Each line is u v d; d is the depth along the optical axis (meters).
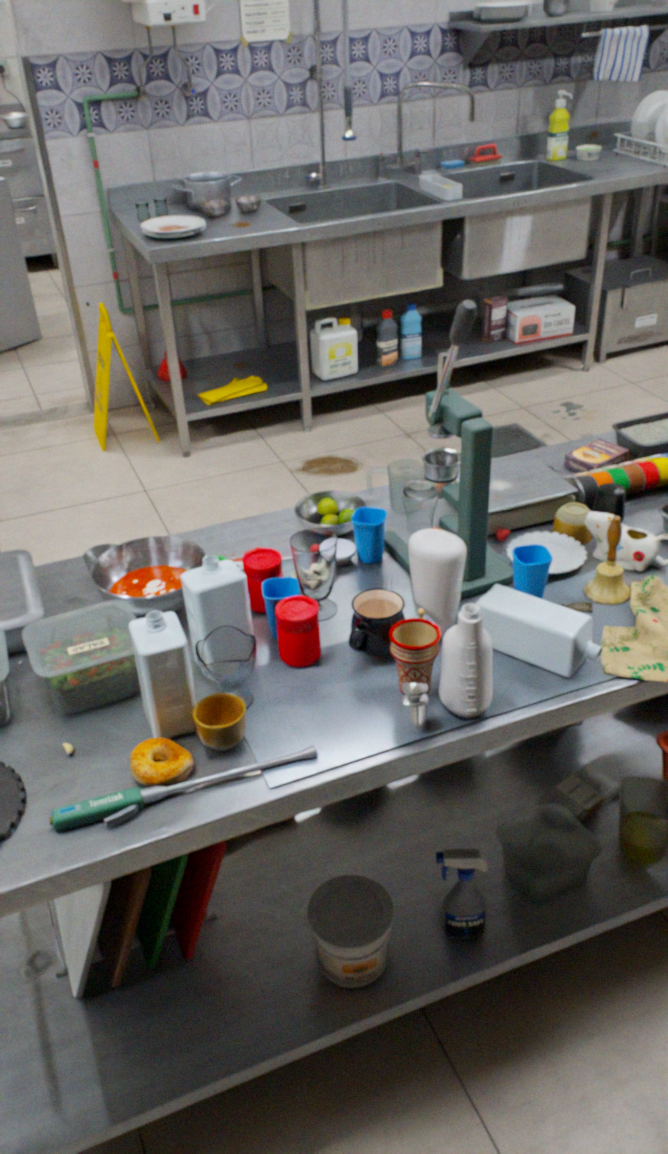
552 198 4.349
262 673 1.653
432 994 1.893
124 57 4.060
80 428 4.610
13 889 1.311
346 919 1.866
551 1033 2.045
